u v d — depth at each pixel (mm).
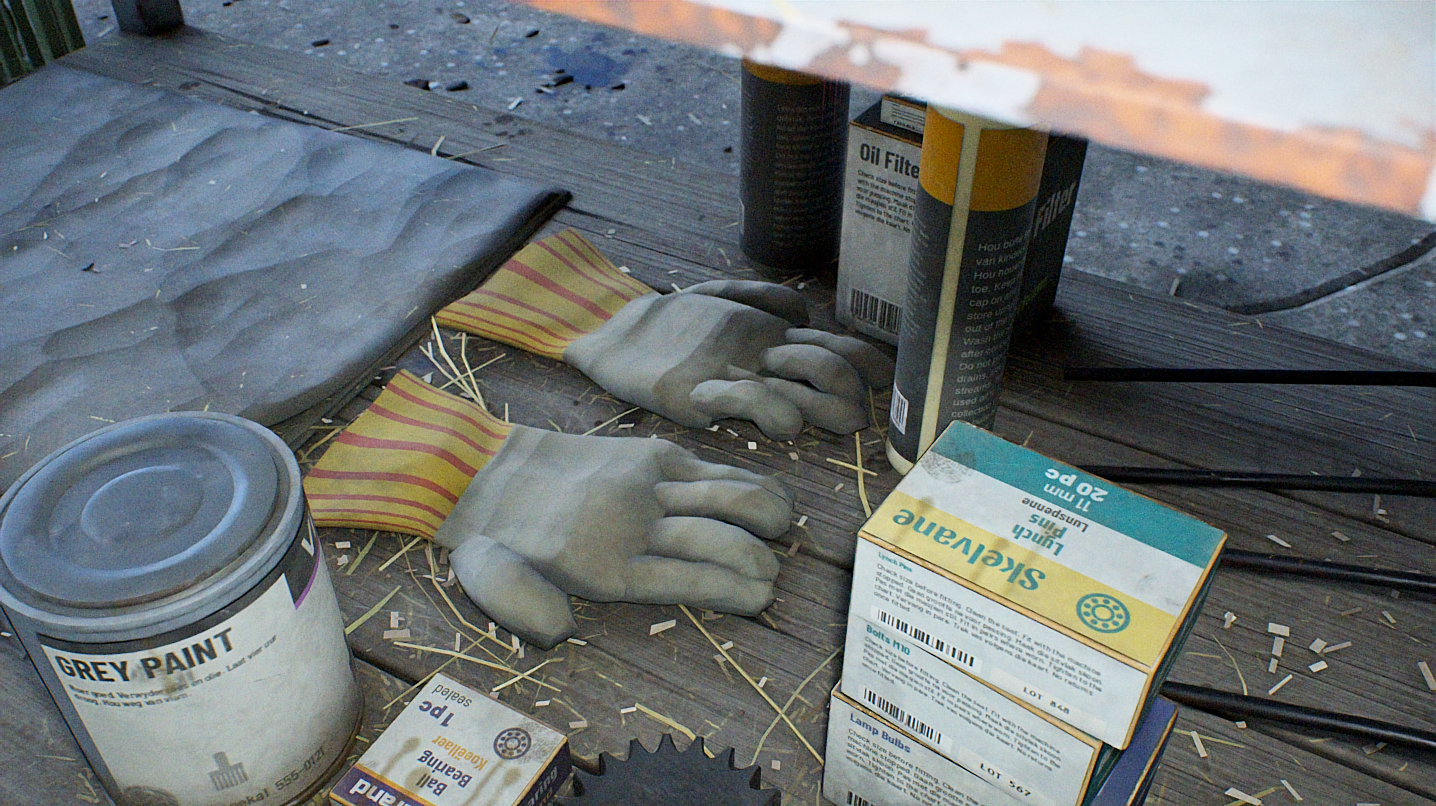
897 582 406
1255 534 627
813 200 763
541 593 553
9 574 428
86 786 515
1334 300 1133
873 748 469
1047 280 747
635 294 758
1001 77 125
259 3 1644
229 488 458
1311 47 127
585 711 544
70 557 431
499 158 919
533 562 579
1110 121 122
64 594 416
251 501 450
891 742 460
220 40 1076
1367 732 465
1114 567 393
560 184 890
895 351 742
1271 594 597
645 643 573
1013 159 529
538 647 571
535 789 491
